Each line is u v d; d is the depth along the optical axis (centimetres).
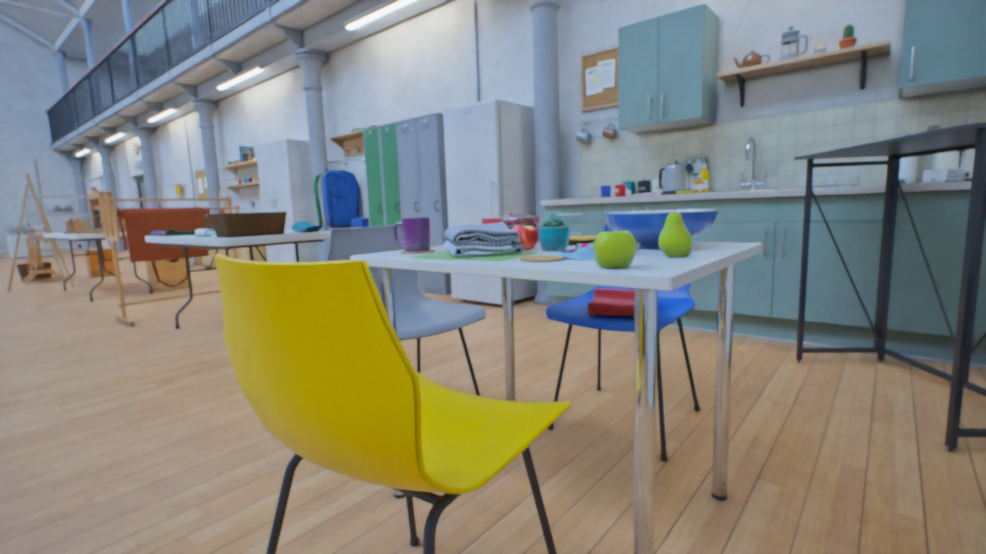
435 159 467.1
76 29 1333.0
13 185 1475.6
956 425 156.6
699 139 351.3
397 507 139.0
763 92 322.5
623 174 392.1
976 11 232.9
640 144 379.9
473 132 403.5
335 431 64.2
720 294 130.0
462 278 433.9
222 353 303.6
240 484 153.9
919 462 152.8
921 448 161.1
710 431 178.2
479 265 103.1
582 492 143.1
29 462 173.0
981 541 117.4
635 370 88.7
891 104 281.2
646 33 334.7
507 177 403.4
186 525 134.2
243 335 71.5
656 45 331.4
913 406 193.2
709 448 166.0
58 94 1541.5
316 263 57.4
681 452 164.0
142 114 1044.5
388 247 203.1
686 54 319.7
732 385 221.7
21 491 154.3
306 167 669.1
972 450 158.8
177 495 149.0
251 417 205.1
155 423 202.4
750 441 169.8
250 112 793.7
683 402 204.8
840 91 296.2
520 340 309.3
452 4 486.4
